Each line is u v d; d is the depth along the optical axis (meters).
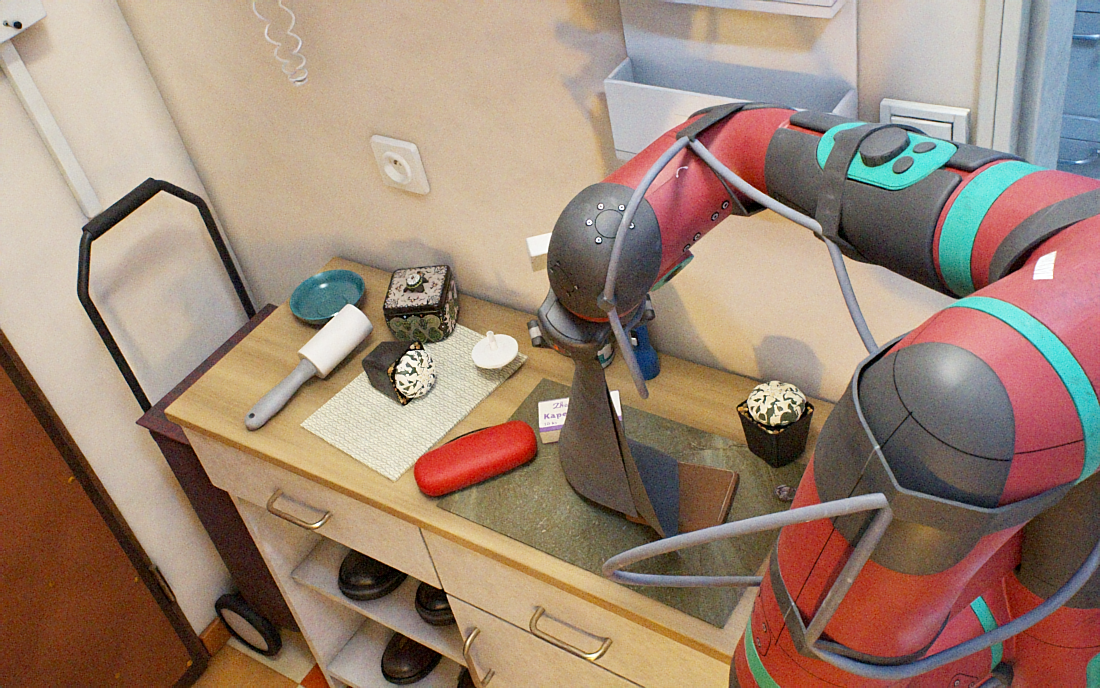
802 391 1.534
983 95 1.122
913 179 0.771
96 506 2.015
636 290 0.948
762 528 0.639
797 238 1.372
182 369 2.125
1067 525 0.824
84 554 2.010
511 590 1.496
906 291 1.334
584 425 1.345
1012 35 1.072
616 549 1.399
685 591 1.338
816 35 1.184
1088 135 2.350
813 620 0.696
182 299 2.085
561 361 1.660
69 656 2.040
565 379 1.632
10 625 1.930
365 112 1.676
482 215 1.674
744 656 0.855
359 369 1.731
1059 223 0.672
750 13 1.210
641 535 1.407
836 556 0.670
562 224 0.943
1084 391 0.577
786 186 0.880
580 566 1.391
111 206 1.819
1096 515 0.810
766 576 0.783
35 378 1.895
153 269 2.021
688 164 0.945
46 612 1.986
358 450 1.602
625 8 1.294
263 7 1.656
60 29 1.788
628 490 1.361
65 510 1.962
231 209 2.058
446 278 1.729
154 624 2.178
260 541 1.951
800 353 1.491
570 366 1.649
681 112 1.273
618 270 0.925
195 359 2.143
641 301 1.060
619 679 1.480
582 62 1.386
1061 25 1.112
